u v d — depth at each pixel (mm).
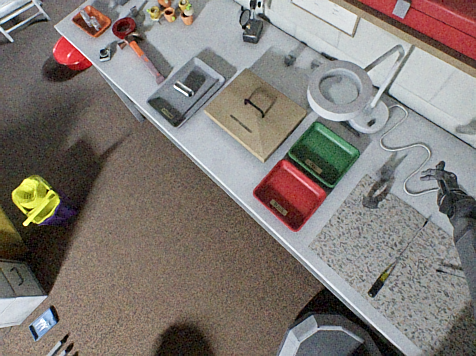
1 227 1889
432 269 851
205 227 1894
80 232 1983
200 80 1203
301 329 1428
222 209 1926
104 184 2096
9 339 1782
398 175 965
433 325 800
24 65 2637
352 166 994
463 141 988
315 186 956
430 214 908
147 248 1888
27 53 2690
